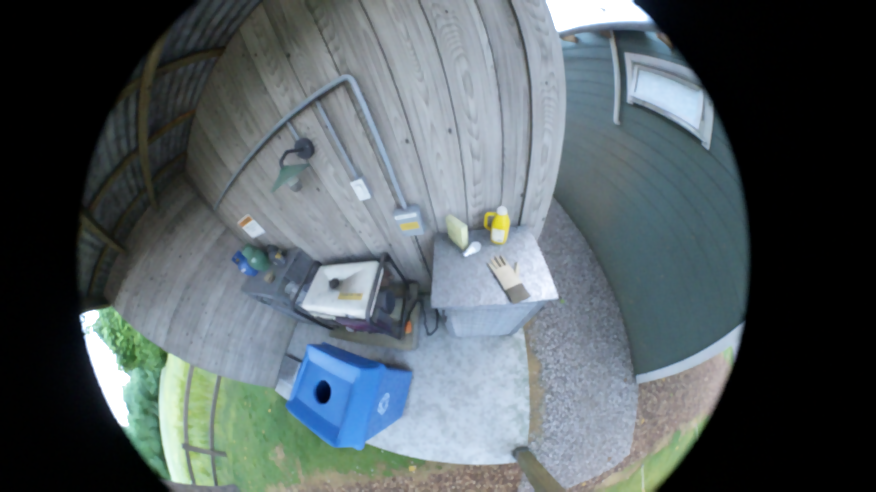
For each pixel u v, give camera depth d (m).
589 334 0.916
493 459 0.604
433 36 0.260
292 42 0.202
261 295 1.154
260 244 1.404
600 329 0.883
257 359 1.301
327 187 0.823
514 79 0.328
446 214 0.898
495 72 0.328
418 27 0.227
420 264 1.321
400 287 1.539
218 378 1.250
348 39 0.254
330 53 0.295
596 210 1.186
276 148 0.615
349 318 1.007
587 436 0.376
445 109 0.482
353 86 0.396
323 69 0.345
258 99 0.377
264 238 1.301
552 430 0.585
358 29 0.223
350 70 0.364
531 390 0.876
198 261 0.843
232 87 0.257
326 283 1.106
